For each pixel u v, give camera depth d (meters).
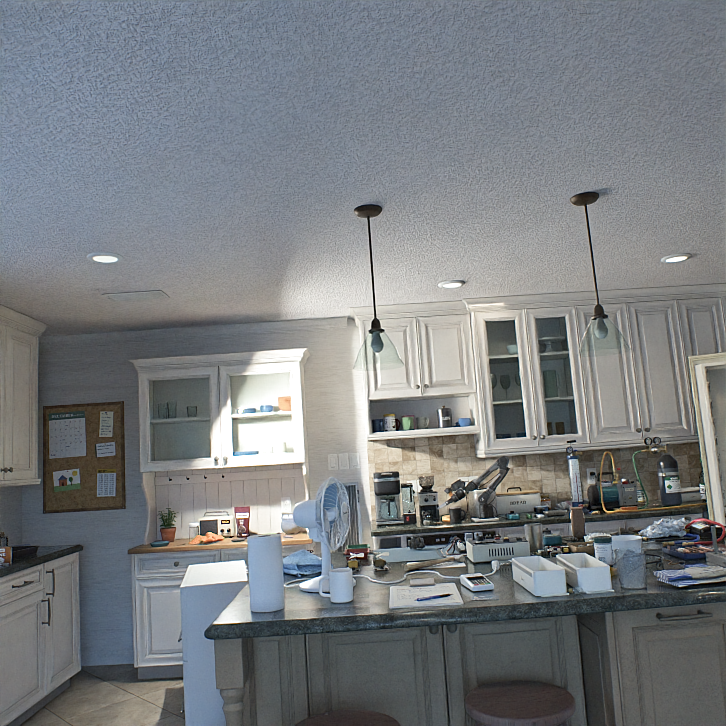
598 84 1.926
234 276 3.688
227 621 1.946
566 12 1.588
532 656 2.167
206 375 4.627
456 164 2.423
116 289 3.786
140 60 1.671
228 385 4.618
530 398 4.555
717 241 3.592
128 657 4.608
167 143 2.119
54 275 3.436
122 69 1.703
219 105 1.915
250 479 4.782
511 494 4.598
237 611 2.072
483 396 4.555
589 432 4.517
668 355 4.596
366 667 2.163
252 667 2.167
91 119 1.937
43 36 1.544
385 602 2.072
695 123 2.200
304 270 3.663
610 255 3.747
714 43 1.743
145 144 2.115
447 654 2.170
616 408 4.540
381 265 3.664
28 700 3.504
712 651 1.912
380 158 2.335
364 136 2.165
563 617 2.186
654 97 2.016
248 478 4.783
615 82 1.919
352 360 4.943
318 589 2.293
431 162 2.394
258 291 4.046
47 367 4.937
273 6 1.505
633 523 4.102
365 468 4.823
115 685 4.144
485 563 2.655
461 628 2.184
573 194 2.786
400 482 4.799
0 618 3.303
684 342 4.613
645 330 4.624
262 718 2.143
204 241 3.079
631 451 4.831
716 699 1.891
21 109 1.851
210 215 2.763
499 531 4.142
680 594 1.924
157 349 4.957
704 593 1.920
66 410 4.878
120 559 4.724
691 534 2.930
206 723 3.292
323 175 2.446
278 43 1.644
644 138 2.295
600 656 2.005
